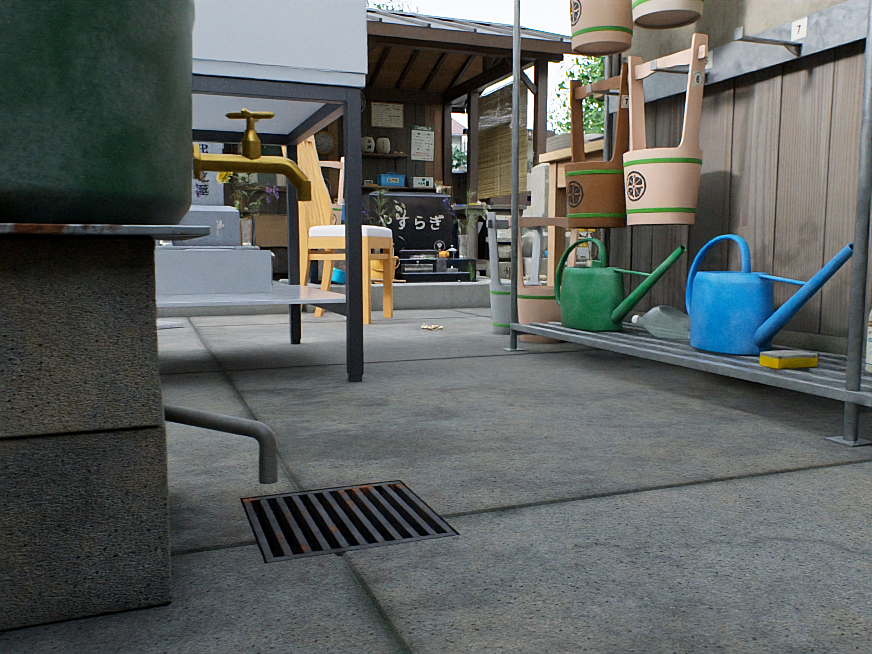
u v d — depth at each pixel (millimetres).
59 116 690
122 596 769
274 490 1158
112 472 755
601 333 2471
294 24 1935
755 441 1452
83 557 753
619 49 2610
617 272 2462
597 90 2582
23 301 708
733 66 2208
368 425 1583
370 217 4908
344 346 2872
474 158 8752
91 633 731
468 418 1648
